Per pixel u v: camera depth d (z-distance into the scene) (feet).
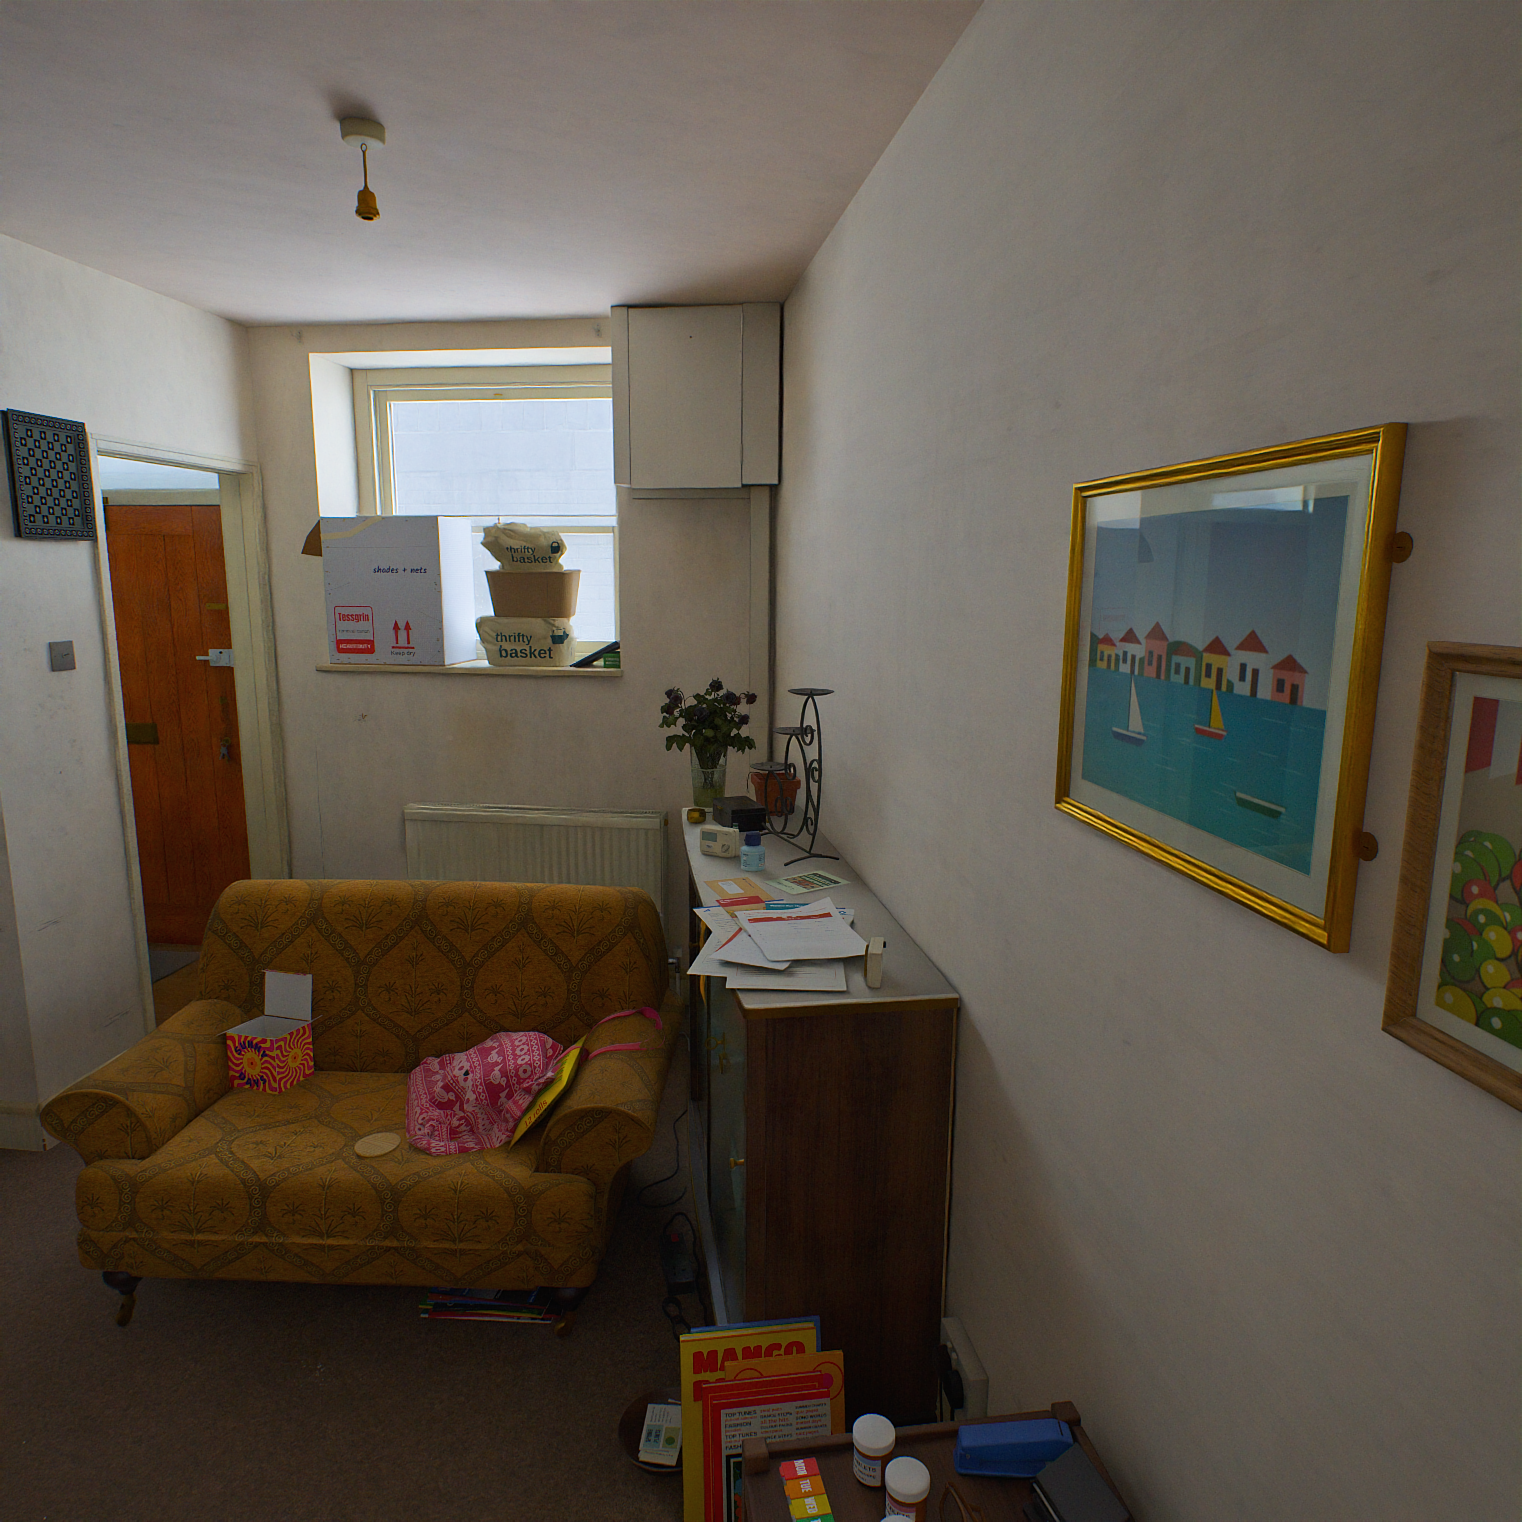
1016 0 4.889
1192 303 3.490
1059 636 4.562
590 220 8.624
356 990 8.878
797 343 10.460
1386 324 2.632
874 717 7.741
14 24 5.587
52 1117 7.448
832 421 8.949
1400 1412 2.657
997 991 5.378
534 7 5.384
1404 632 2.593
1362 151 2.703
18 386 9.284
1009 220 5.024
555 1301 7.694
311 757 13.351
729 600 12.300
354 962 8.896
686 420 11.477
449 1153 7.385
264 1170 7.210
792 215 8.471
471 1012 8.832
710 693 10.235
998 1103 5.395
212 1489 6.186
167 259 9.785
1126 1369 4.089
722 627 12.366
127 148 7.218
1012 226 4.989
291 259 9.758
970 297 5.571
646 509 12.241
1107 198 4.056
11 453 9.190
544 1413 6.763
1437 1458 2.540
